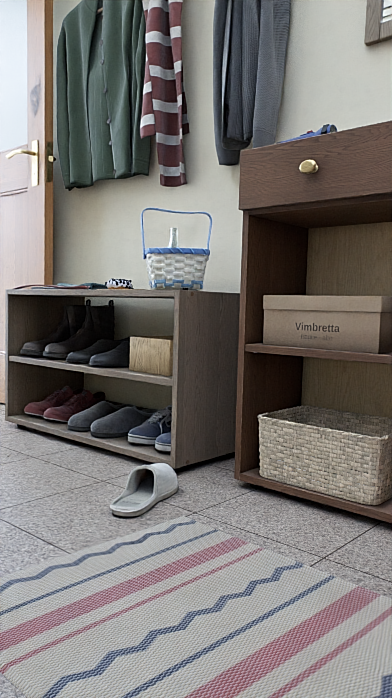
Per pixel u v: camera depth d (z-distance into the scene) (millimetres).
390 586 946
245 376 1411
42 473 1506
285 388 1553
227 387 1651
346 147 1182
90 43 2066
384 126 1128
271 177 1304
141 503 1250
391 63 1442
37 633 777
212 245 1843
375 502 1213
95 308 2034
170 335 1790
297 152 1258
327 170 1212
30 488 1384
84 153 2170
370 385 1483
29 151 2211
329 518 1239
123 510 1204
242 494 1379
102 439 1735
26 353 1982
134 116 1969
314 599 886
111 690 669
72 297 2221
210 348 1582
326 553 1063
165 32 1846
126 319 2130
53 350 1915
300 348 1299
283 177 1283
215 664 721
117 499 1259
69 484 1420
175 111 1902
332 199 1213
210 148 1834
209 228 1678
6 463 1591
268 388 1491
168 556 1018
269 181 1308
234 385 1676
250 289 1402
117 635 777
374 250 1463
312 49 1585
